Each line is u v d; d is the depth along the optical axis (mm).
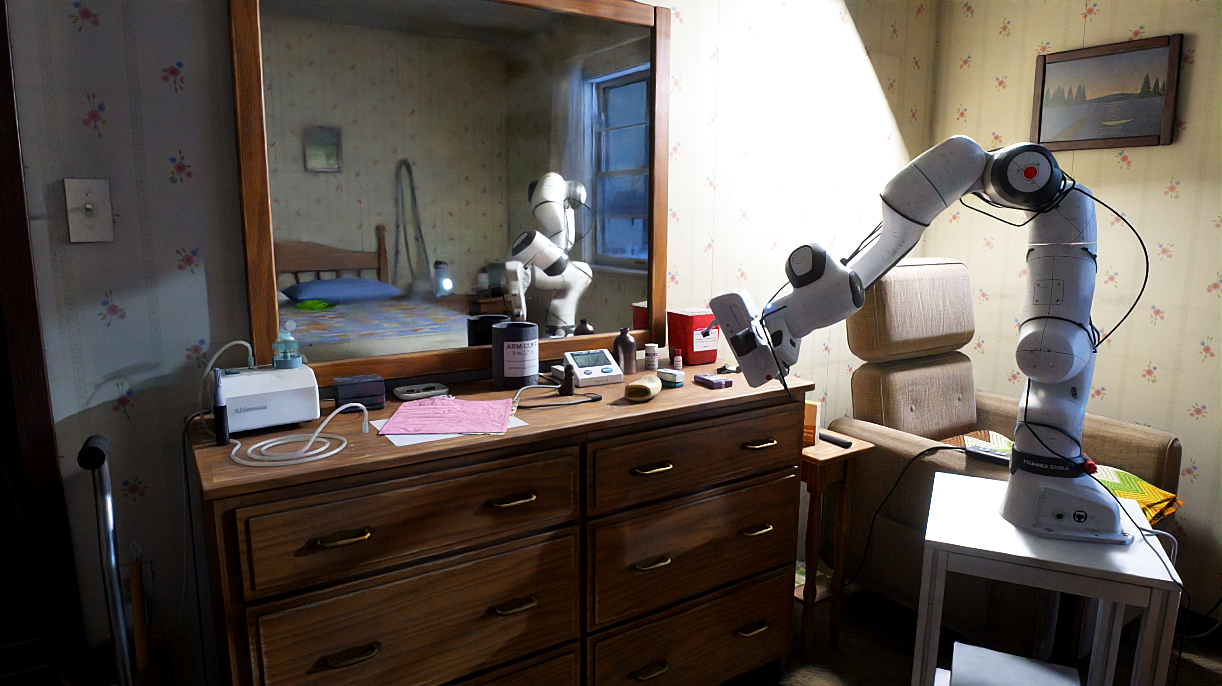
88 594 1380
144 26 1302
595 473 1420
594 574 1456
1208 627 1994
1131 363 2122
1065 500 1302
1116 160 2107
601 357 1746
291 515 1114
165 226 1367
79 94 1264
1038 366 1240
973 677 1483
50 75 1237
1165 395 2053
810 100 2246
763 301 2258
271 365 1384
